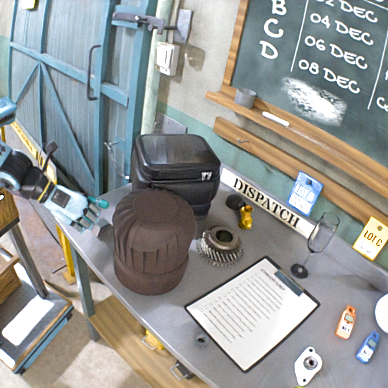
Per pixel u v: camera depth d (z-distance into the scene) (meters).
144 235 0.598
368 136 0.706
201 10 0.946
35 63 2.063
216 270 0.799
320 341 0.643
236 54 0.899
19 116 2.817
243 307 0.707
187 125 1.204
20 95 2.496
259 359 0.592
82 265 0.980
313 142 0.787
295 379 0.551
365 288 0.804
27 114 2.550
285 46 0.780
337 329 0.660
